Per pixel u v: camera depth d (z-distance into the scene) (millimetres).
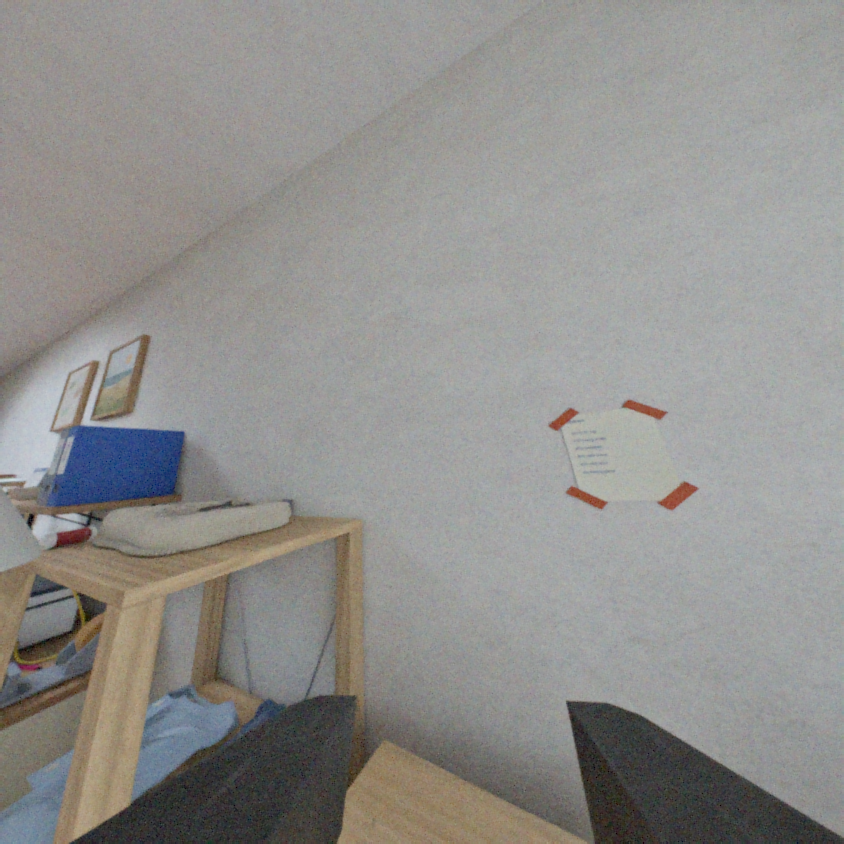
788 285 319
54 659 632
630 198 422
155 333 1152
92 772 201
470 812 260
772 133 361
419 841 242
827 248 312
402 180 675
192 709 435
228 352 849
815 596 260
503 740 336
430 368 510
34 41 628
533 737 324
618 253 411
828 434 280
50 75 682
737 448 306
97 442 666
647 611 307
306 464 591
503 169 545
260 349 775
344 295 668
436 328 525
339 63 687
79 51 646
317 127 814
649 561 316
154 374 1057
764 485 291
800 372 299
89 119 769
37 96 718
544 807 306
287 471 611
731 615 279
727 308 339
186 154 866
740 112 384
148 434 749
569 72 530
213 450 759
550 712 323
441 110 672
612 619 318
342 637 421
